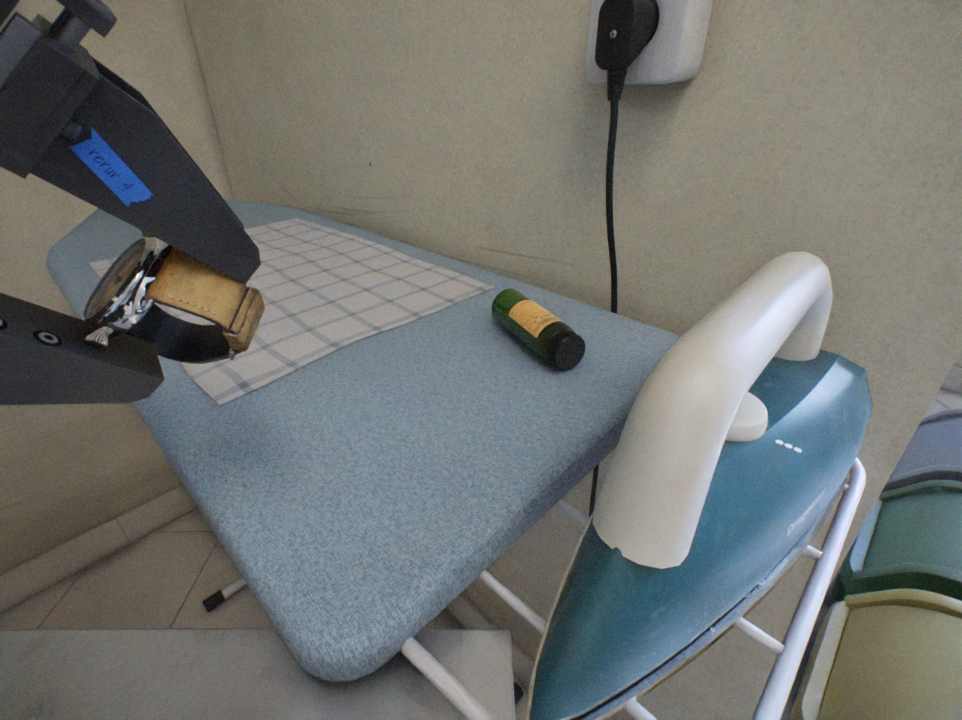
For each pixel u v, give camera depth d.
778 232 0.374
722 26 0.352
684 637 0.199
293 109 0.826
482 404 0.343
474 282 0.539
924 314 0.330
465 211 0.614
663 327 0.474
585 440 0.309
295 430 0.321
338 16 0.655
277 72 0.820
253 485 0.278
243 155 1.043
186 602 1.133
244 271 0.187
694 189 0.407
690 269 0.434
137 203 0.153
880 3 0.293
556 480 0.284
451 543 0.242
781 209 0.367
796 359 0.281
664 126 0.406
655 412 0.169
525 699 0.945
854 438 0.267
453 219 0.636
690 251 0.428
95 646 0.238
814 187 0.347
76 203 0.974
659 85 0.397
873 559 0.747
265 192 1.029
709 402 0.164
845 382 0.271
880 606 0.659
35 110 0.123
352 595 0.218
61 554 1.168
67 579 1.194
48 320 0.173
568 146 0.477
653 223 0.443
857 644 0.629
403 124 0.639
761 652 0.529
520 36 0.471
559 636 0.180
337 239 0.691
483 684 0.219
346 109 0.717
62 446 1.101
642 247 0.459
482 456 0.297
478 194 0.588
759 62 0.344
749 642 0.535
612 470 0.186
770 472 0.215
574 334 0.367
